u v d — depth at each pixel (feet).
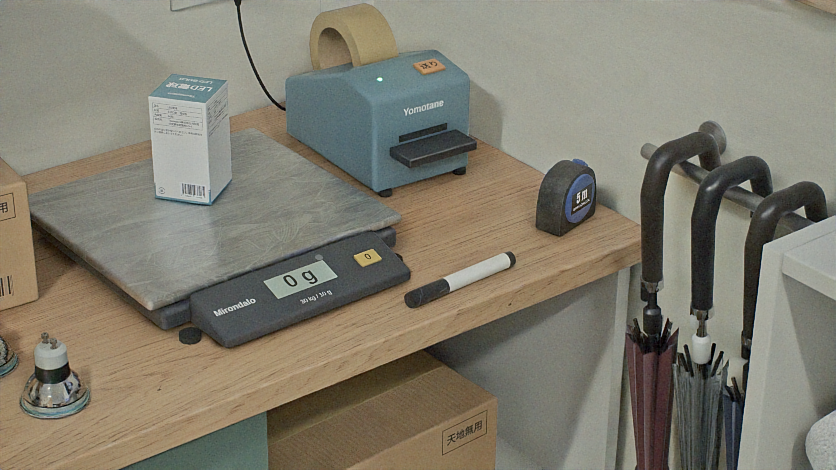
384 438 6.101
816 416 4.688
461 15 6.669
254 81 6.898
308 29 6.966
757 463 4.594
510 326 6.764
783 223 5.225
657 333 5.753
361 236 5.709
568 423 6.637
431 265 5.777
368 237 5.713
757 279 5.209
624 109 6.069
